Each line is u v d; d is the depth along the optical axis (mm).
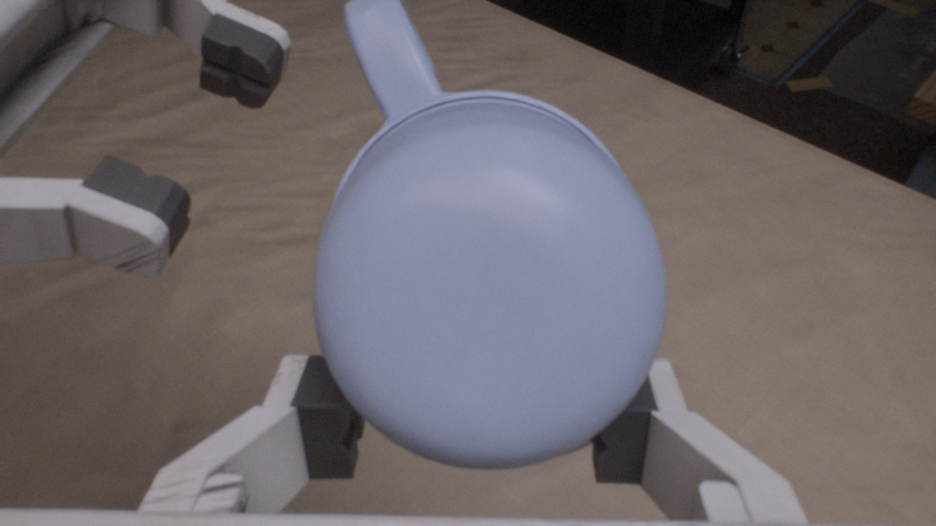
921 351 595
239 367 619
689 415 122
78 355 635
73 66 181
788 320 622
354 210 99
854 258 662
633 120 806
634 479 132
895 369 586
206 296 672
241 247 710
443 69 887
